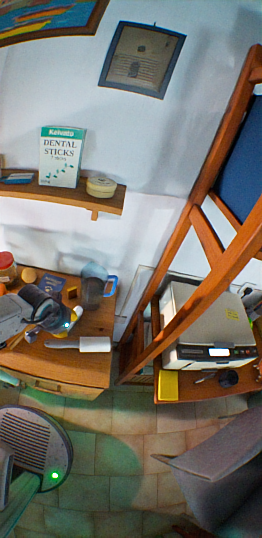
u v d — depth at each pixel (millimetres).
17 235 636
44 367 490
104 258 727
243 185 334
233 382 571
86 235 646
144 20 142
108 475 668
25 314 266
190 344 560
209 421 1066
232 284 828
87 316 666
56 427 687
